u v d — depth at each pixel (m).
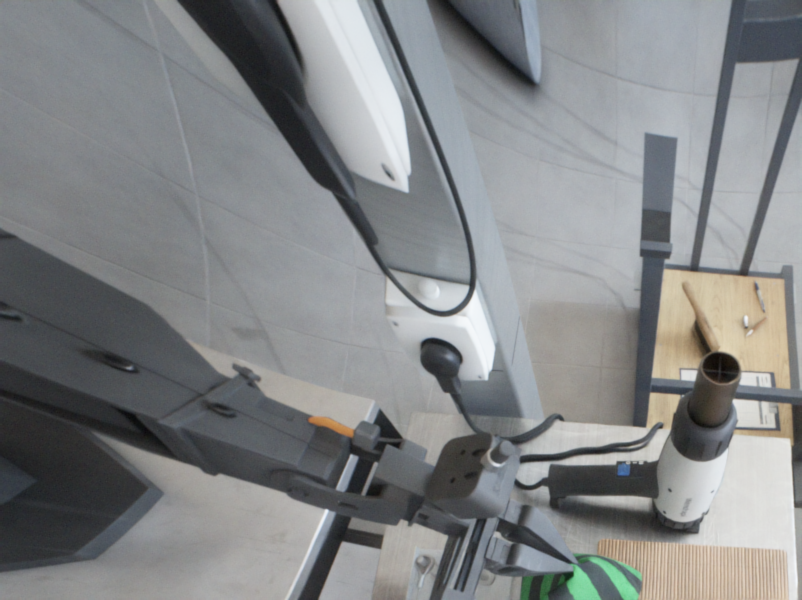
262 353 1.592
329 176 0.336
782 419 1.425
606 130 1.954
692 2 2.061
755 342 1.499
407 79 0.322
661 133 1.972
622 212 1.882
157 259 1.630
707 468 0.450
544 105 1.945
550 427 0.619
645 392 1.128
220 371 0.605
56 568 0.534
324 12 0.311
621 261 1.821
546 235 1.827
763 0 1.204
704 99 2.009
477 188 0.447
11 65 1.704
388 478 0.297
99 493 0.547
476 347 0.466
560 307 1.740
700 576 0.571
